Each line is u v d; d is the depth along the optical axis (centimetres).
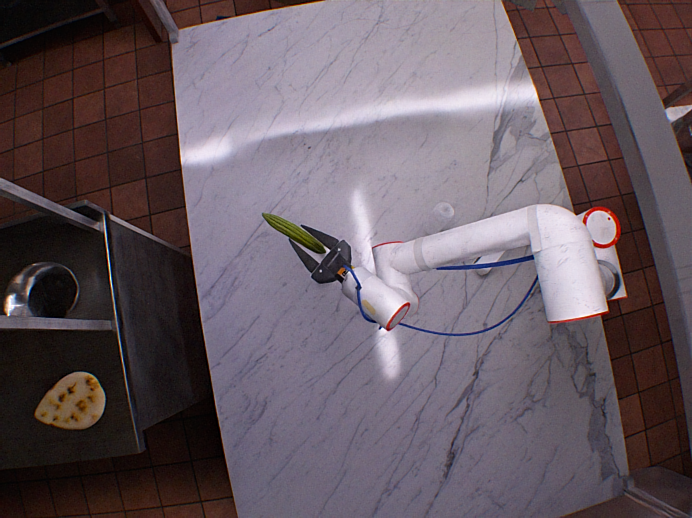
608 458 116.0
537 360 120.8
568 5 25.6
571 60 215.6
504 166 130.0
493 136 131.6
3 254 106.7
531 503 114.2
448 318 122.7
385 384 119.8
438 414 118.5
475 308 123.1
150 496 180.4
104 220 108.2
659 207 22.3
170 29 133.8
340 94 133.6
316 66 135.2
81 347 102.9
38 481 180.3
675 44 219.4
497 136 131.6
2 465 97.5
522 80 134.9
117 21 213.9
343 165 129.8
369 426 117.9
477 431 117.7
